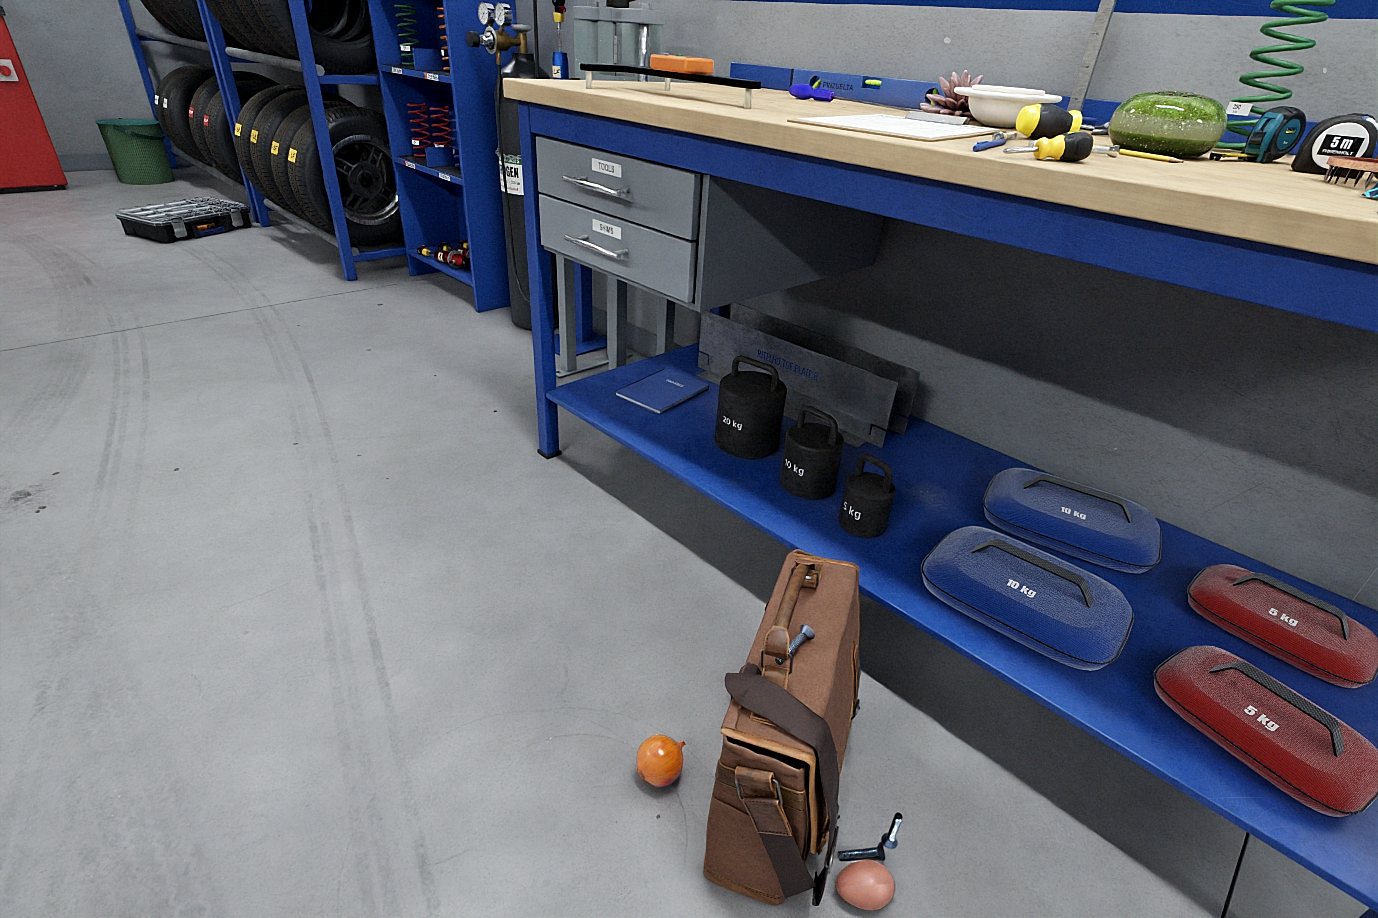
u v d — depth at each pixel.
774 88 1.749
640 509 1.689
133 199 3.922
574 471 1.814
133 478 1.656
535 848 0.974
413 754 1.085
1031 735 1.196
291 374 2.183
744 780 0.786
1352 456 1.197
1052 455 1.568
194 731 1.094
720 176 1.120
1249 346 1.248
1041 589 1.128
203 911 0.878
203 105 3.552
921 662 1.323
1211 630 1.163
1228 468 1.333
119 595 1.330
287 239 3.453
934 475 1.535
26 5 4.002
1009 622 1.092
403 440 1.888
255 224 3.649
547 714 1.166
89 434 1.807
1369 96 1.044
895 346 1.763
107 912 0.870
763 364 1.481
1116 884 0.986
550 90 1.315
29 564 1.385
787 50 1.704
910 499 1.445
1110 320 1.394
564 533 1.588
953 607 1.156
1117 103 1.256
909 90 1.456
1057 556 1.310
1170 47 1.189
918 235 1.622
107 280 2.786
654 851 0.982
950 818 1.055
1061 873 0.994
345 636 1.281
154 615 1.293
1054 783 1.119
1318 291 0.653
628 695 1.210
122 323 2.432
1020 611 1.088
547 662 1.261
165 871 0.915
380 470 1.756
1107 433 1.469
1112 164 0.824
